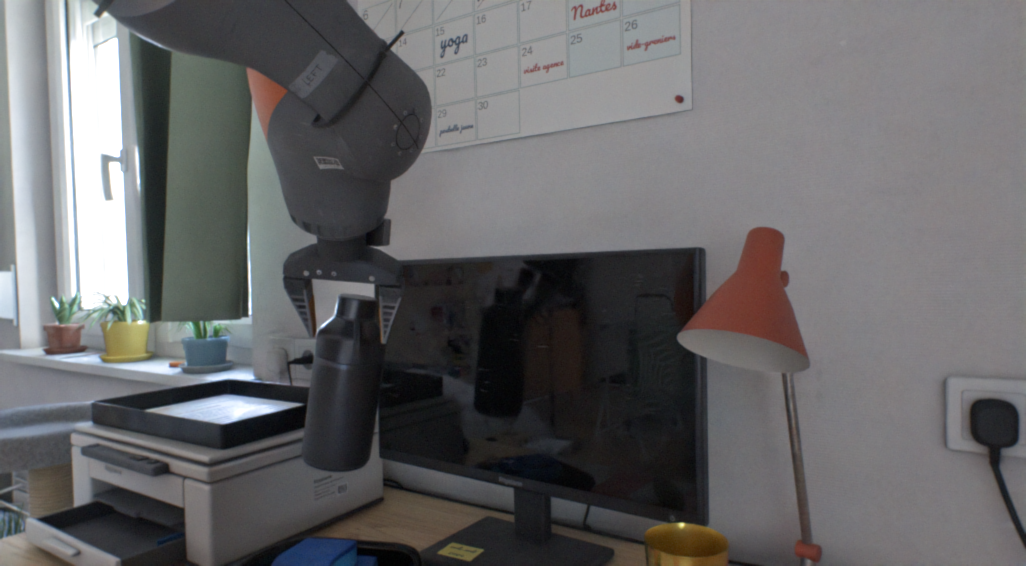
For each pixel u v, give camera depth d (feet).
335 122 1.572
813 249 2.447
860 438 2.380
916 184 2.258
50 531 2.719
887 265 2.314
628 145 2.845
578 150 2.982
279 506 2.804
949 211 2.208
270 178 4.236
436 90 3.421
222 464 2.589
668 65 2.722
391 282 2.171
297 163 1.796
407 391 2.958
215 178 3.651
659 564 1.635
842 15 2.367
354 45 1.520
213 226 3.648
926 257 2.248
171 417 2.818
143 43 3.465
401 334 2.968
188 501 2.605
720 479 2.671
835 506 2.434
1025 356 2.107
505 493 3.277
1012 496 2.137
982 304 2.165
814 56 2.423
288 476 2.845
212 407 3.414
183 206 3.557
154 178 3.617
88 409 4.252
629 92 2.822
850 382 2.392
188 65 3.567
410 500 3.383
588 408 2.389
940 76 2.209
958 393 2.185
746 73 2.560
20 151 6.565
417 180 3.531
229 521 2.600
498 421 2.646
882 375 2.334
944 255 2.219
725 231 2.626
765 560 2.582
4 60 6.528
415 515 3.169
